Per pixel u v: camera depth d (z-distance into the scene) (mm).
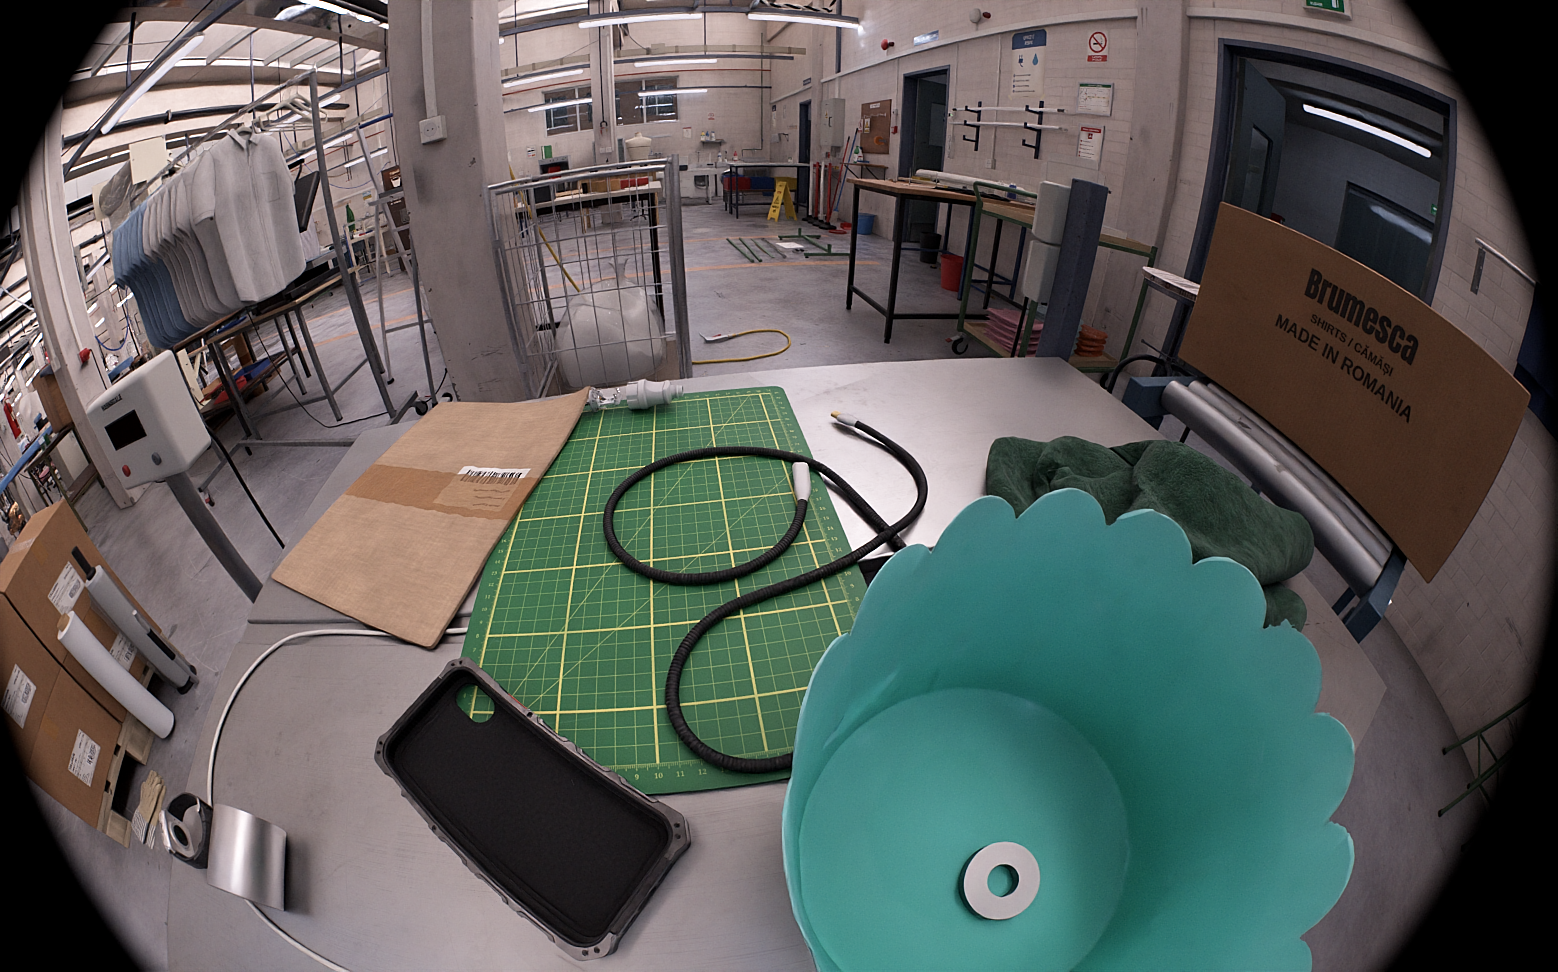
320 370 1800
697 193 10168
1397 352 221
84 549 373
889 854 154
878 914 133
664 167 1194
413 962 93
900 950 120
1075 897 124
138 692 446
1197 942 58
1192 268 1786
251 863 78
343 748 169
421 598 256
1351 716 135
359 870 120
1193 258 1753
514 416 433
